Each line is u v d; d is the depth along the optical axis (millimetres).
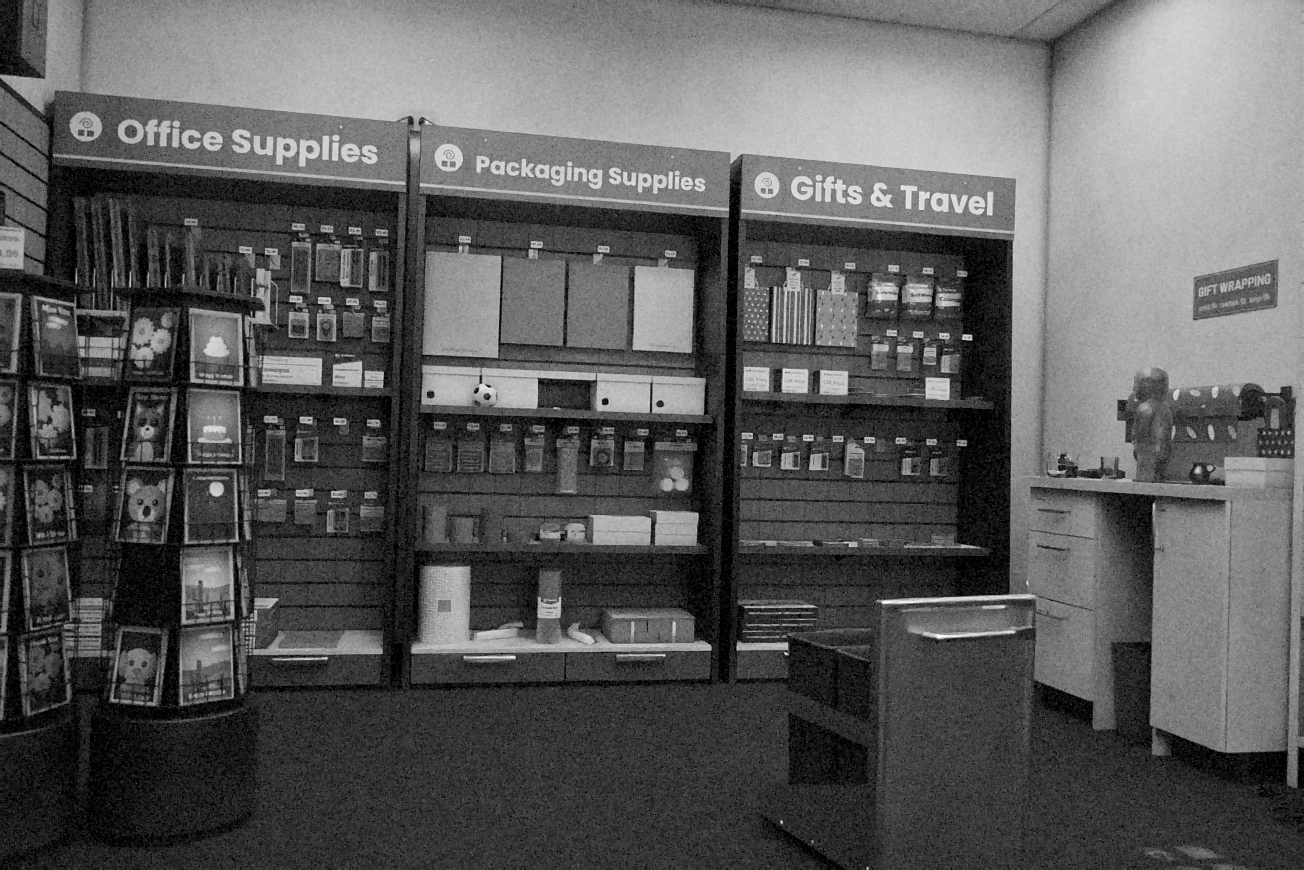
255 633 3975
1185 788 3128
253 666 3955
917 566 4977
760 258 4639
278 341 4386
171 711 2483
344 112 4467
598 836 2595
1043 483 4059
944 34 5045
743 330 4746
